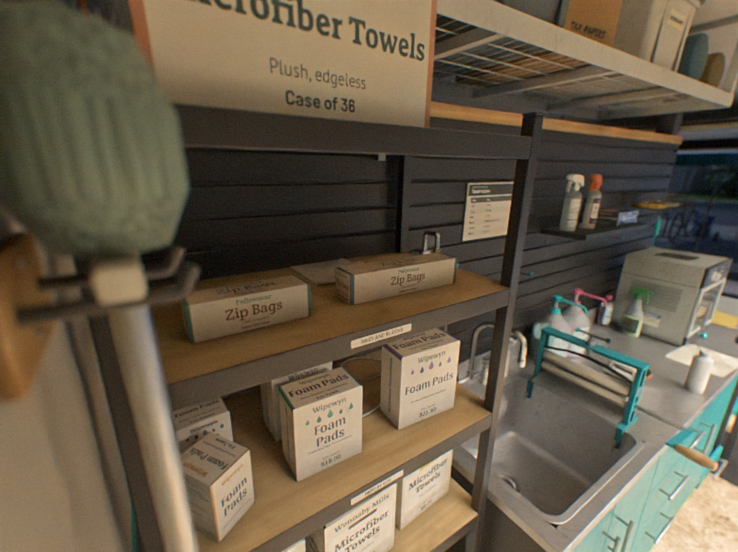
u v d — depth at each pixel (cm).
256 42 43.4
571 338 142.4
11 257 21.1
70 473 29.6
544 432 154.6
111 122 19.1
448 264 80.5
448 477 105.5
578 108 212.9
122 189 20.1
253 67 43.9
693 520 192.9
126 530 52.3
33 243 26.3
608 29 125.7
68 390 33.8
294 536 62.5
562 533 92.1
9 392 18.9
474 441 152.0
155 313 64.4
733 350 187.2
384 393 88.1
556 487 141.3
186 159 76.7
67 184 18.8
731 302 260.7
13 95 17.2
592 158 169.7
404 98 58.6
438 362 85.0
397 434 83.0
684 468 162.9
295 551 71.9
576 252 185.6
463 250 135.2
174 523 31.4
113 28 19.9
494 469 149.2
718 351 185.9
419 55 58.3
